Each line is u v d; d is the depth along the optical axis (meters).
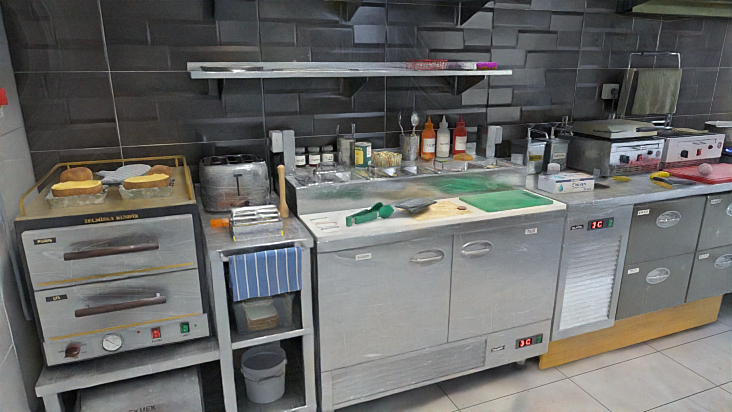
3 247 1.515
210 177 1.858
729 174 2.494
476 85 2.553
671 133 2.720
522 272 2.060
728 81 3.256
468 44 2.469
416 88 2.431
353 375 1.896
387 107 2.399
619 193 2.210
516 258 2.026
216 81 2.077
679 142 2.612
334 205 1.944
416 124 2.323
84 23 1.851
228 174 1.872
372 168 2.212
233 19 2.038
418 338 1.949
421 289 1.888
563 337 2.271
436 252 1.896
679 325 2.671
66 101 1.898
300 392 1.943
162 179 1.589
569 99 2.802
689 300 2.555
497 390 2.208
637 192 2.227
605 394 2.181
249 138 2.196
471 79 2.370
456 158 2.399
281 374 1.866
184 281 1.562
